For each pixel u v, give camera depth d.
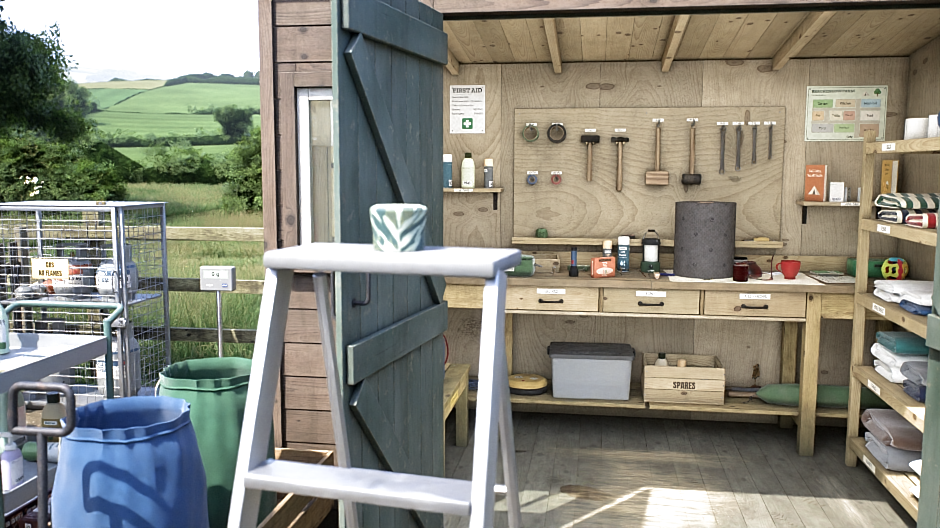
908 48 4.406
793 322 4.719
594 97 4.829
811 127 4.660
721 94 4.718
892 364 3.810
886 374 3.861
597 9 2.664
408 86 2.445
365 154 2.169
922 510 2.637
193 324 6.741
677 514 3.601
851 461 4.179
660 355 4.768
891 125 4.598
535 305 4.469
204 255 12.908
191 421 2.428
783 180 4.719
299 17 2.825
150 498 2.002
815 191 4.578
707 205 4.376
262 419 1.464
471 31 4.260
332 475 1.413
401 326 2.402
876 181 4.643
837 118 4.634
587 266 4.748
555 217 4.930
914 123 3.686
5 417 2.771
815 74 4.629
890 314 3.615
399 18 2.301
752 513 3.614
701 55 4.638
